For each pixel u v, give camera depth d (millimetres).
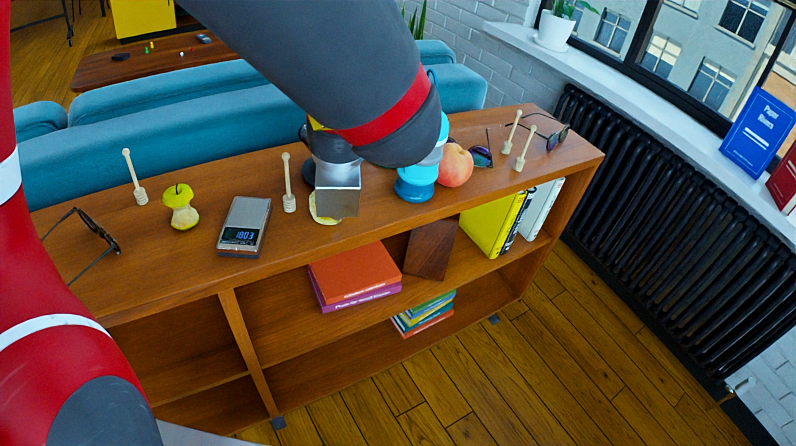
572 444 1019
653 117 1005
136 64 1683
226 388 957
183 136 660
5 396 137
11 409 135
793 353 847
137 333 722
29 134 564
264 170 682
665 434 1038
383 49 196
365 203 651
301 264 567
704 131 1028
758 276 859
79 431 151
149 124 640
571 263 1622
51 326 185
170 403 888
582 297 1480
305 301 863
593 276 1578
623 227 1355
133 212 559
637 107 1043
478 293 1333
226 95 749
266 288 872
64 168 551
